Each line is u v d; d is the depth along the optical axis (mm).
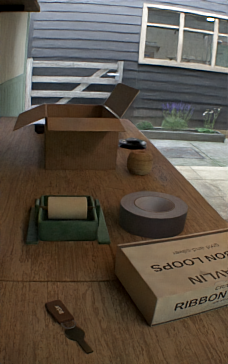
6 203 757
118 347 385
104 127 896
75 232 619
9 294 466
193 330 419
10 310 432
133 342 395
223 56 7715
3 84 1938
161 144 4675
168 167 1086
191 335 409
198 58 7949
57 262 559
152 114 5086
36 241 603
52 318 428
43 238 615
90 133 967
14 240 612
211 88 5050
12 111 2489
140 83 4875
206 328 422
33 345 375
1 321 409
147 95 4958
